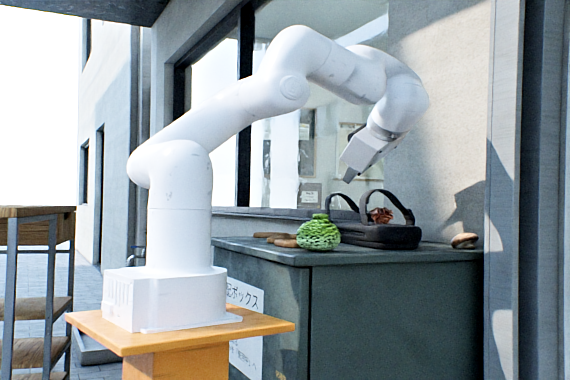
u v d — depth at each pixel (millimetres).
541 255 903
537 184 906
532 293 911
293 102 792
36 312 2238
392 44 1351
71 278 2615
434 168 1198
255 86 797
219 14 2701
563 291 909
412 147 1268
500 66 912
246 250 1010
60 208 2264
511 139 887
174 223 700
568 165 913
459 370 963
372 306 895
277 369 910
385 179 1361
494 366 910
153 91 3962
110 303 713
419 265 931
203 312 692
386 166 1359
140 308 657
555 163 916
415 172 1256
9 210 1631
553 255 913
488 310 923
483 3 1086
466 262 971
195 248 709
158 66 3819
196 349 700
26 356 2278
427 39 1233
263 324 703
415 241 960
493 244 915
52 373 2576
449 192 1154
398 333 914
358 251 921
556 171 916
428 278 938
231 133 890
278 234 1224
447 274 954
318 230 880
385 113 937
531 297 912
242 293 1066
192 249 707
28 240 2177
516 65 883
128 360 734
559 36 918
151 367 673
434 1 1216
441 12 1194
